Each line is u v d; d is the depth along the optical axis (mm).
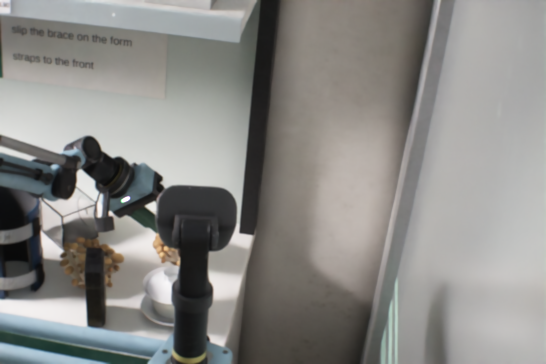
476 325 499
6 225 1407
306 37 1438
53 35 1468
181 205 648
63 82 1514
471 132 622
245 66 1460
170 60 1471
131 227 1582
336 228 1630
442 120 795
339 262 1670
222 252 1543
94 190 1633
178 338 667
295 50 1453
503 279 449
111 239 1541
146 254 1513
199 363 681
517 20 505
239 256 1537
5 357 714
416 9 1388
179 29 1439
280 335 1786
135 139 1562
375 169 1553
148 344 722
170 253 1459
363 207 1598
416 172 922
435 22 834
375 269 1668
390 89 1468
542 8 442
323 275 1691
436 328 647
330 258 1668
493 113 546
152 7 1172
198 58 1463
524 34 480
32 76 1516
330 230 1634
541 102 420
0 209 1386
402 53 1431
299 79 1480
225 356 703
